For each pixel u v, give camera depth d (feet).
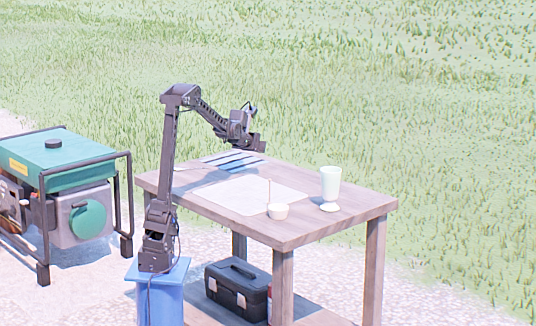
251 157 9.898
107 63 30.443
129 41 35.359
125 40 35.690
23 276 12.229
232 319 9.236
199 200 8.500
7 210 12.775
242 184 8.913
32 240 13.619
